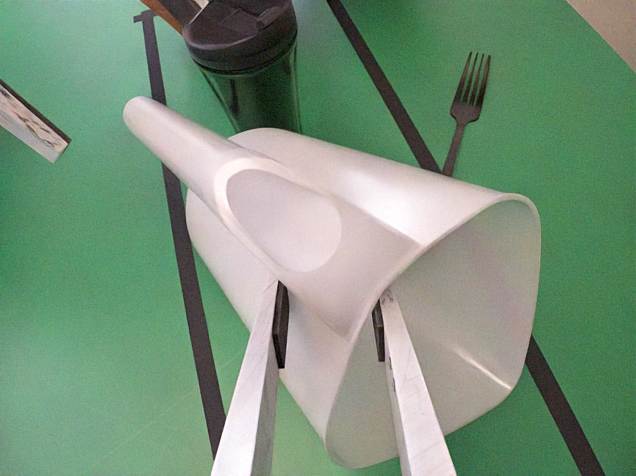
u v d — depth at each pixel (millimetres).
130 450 307
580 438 282
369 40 472
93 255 384
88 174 427
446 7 485
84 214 406
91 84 488
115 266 377
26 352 349
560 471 274
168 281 366
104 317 356
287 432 304
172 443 307
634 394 290
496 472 279
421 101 425
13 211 417
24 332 357
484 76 416
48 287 374
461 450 287
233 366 328
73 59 513
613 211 353
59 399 329
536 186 371
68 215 407
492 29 462
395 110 423
